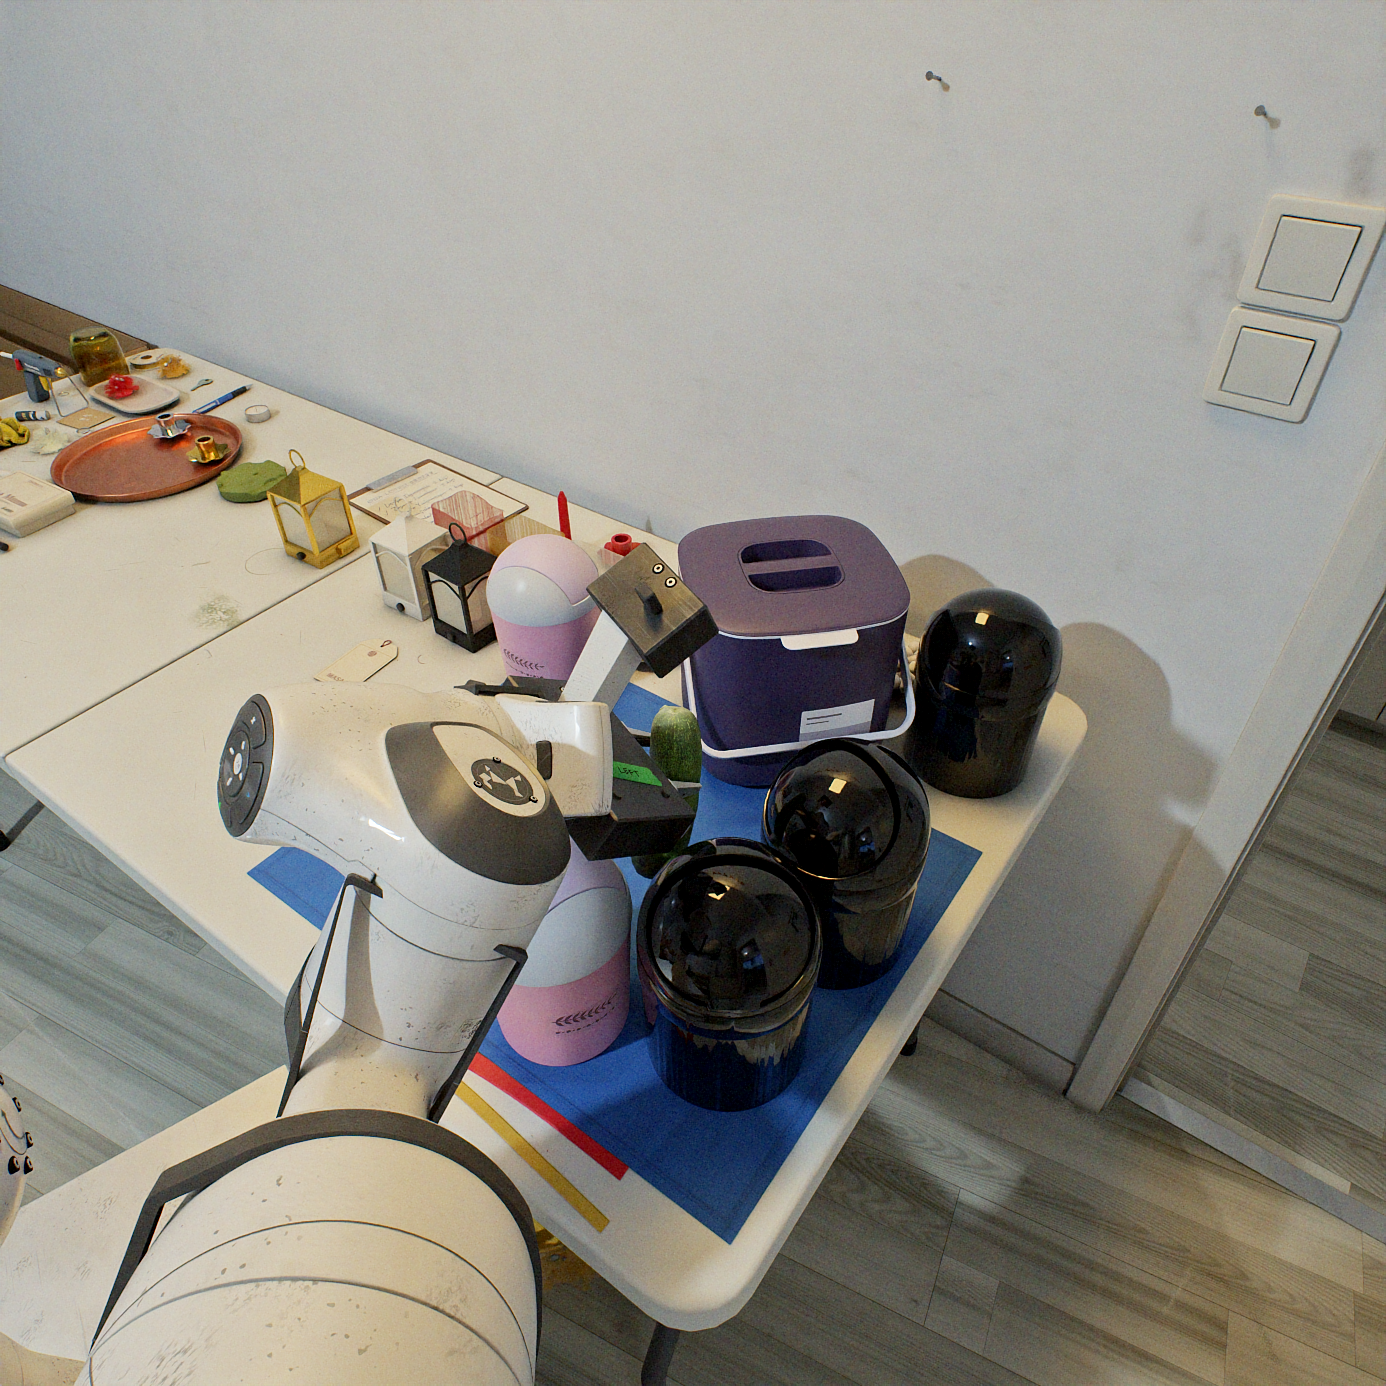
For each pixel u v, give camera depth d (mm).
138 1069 1537
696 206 1068
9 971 1673
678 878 658
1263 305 797
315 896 875
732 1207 672
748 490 1240
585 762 538
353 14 1210
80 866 1847
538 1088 738
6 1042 1573
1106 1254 1327
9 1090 1512
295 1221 235
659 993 654
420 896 434
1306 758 1036
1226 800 1053
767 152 987
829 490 1165
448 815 436
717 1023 640
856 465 1123
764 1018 642
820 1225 1357
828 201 976
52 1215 700
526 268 1263
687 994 637
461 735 484
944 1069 1530
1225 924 1733
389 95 1245
